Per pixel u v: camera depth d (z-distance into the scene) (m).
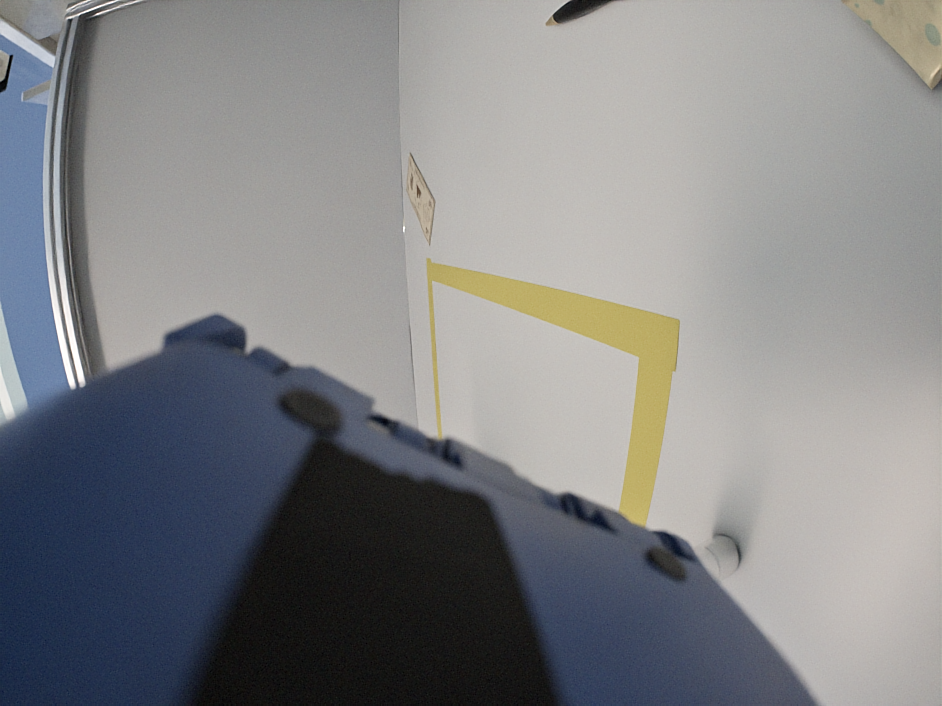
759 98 0.112
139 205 0.525
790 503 0.124
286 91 0.564
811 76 0.089
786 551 0.124
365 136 0.631
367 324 0.715
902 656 0.062
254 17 0.502
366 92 0.610
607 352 0.231
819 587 0.106
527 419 0.341
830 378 0.108
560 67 0.222
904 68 0.056
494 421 0.412
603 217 0.216
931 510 0.068
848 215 0.093
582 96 0.210
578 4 0.175
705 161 0.145
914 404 0.077
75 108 0.422
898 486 0.081
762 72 0.107
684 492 0.181
